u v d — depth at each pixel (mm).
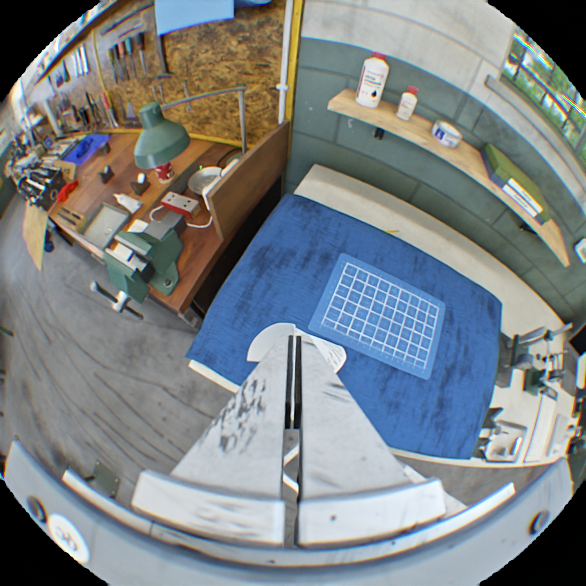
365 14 231
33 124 650
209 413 1216
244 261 487
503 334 514
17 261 1439
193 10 170
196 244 622
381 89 367
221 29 341
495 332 451
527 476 879
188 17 189
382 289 477
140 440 1082
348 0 199
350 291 470
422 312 464
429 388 405
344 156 696
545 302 645
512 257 632
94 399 1127
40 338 1198
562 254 326
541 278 585
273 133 583
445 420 377
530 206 331
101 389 1167
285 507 1006
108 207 659
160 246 500
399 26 230
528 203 330
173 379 1270
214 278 702
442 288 493
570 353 516
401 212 694
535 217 340
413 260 514
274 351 82
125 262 425
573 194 254
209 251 616
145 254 435
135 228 621
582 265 361
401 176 660
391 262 507
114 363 1254
